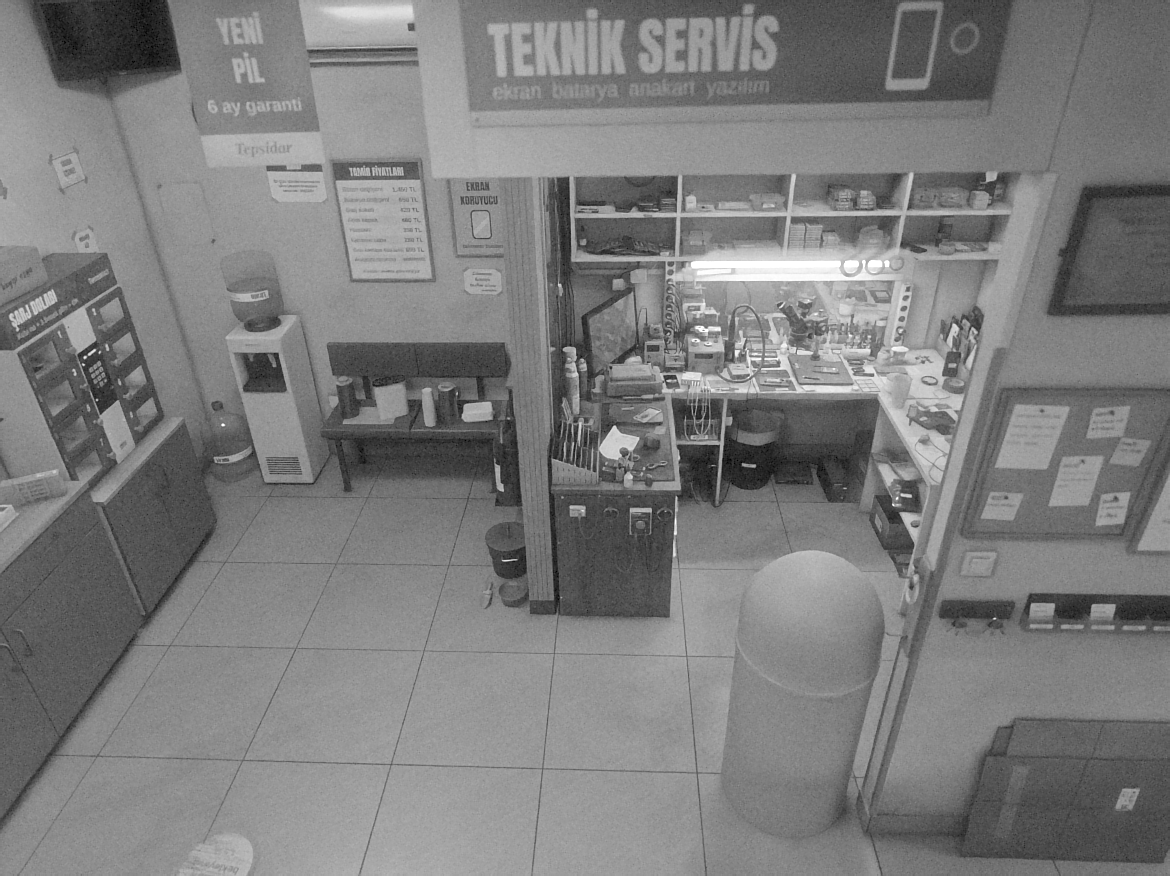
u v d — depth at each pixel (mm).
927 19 1517
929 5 1505
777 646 2426
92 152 3909
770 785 2721
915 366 4347
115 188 4088
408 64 3895
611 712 3321
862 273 4308
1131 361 1866
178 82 3989
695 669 3511
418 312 4574
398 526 4448
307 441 4701
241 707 3384
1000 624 2260
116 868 2789
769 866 2746
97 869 2788
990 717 2513
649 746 3174
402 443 5036
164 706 3397
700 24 1540
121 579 3555
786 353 4524
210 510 4322
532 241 2877
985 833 2703
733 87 1595
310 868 2775
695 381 4187
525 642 3672
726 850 2798
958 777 2671
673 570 4080
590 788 3019
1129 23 1510
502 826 2894
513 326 3054
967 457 2019
